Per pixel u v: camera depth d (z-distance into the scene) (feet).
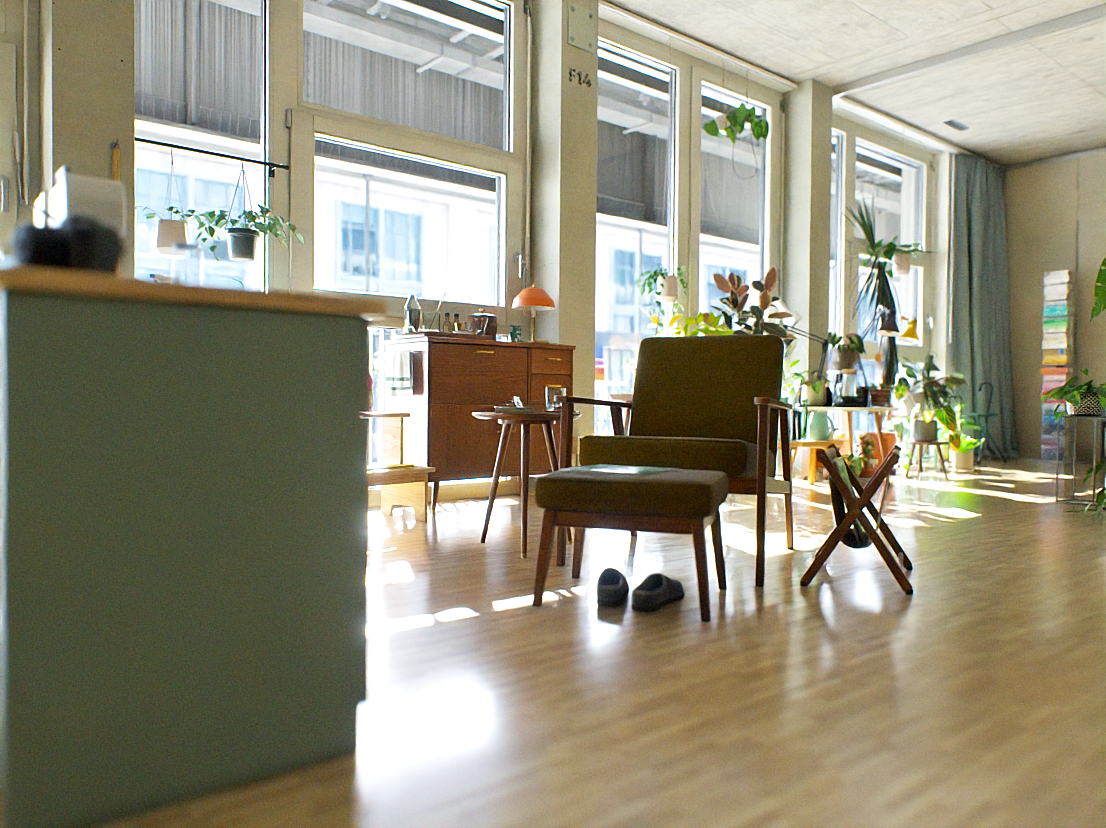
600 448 9.267
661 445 8.969
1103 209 26.519
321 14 18.632
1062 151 27.011
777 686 5.547
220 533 3.992
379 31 19.507
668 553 10.252
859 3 17.038
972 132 25.174
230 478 4.017
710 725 4.876
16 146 10.778
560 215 15.761
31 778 3.509
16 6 10.864
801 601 7.881
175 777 3.882
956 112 23.444
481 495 15.791
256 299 4.042
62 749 3.581
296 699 4.254
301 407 4.240
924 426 19.817
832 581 8.757
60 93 10.438
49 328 3.519
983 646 6.490
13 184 10.823
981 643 6.569
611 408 10.774
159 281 3.758
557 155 15.791
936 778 4.218
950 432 25.441
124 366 3.708
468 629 6.837
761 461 8.535
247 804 3.889
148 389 3.773
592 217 16.289
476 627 6.898
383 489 13.359
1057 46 19.017
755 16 17.657
